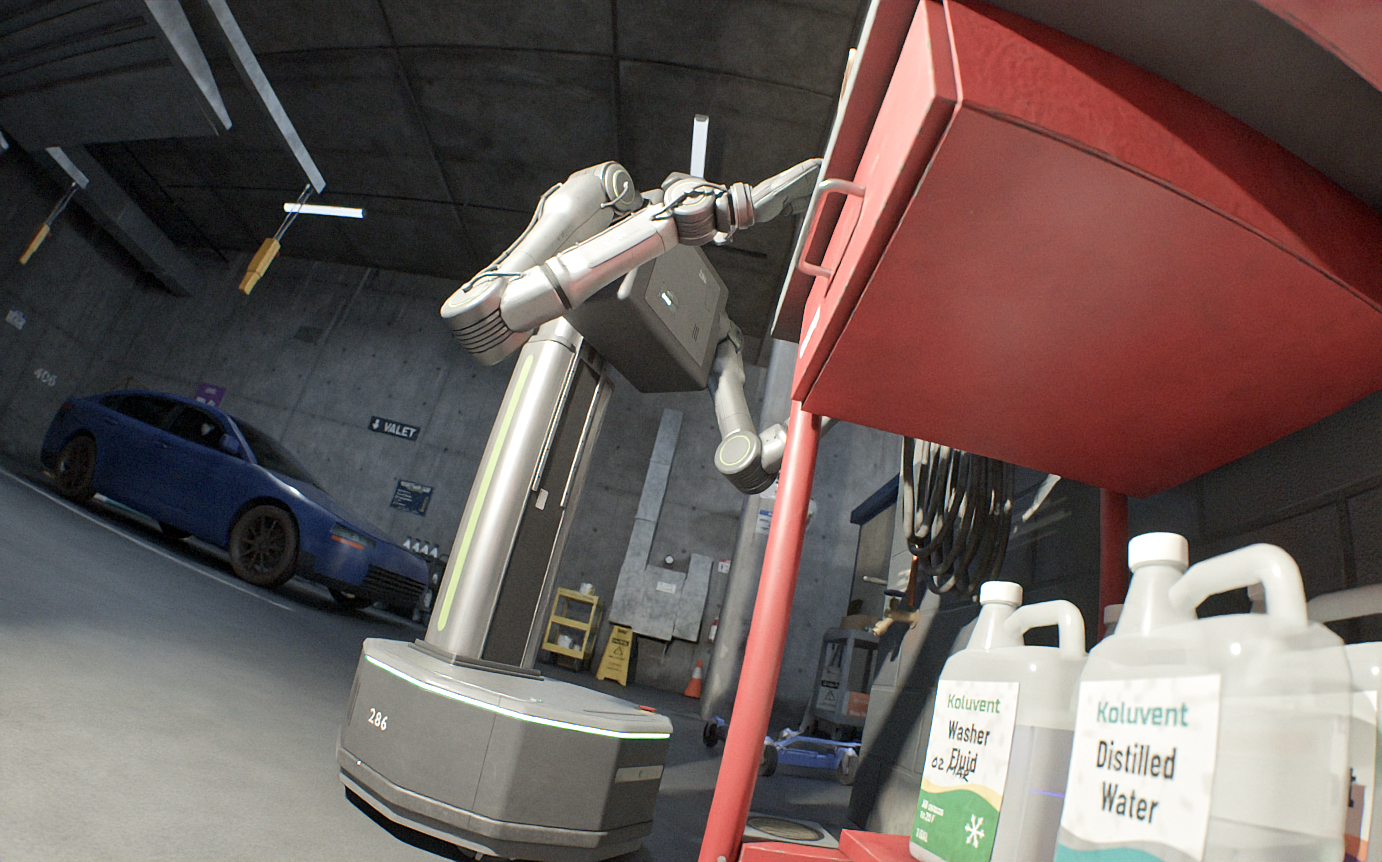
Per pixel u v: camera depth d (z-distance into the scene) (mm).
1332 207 292
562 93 5218
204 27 4489
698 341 1257
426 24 4548
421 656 905
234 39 1787
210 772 627
